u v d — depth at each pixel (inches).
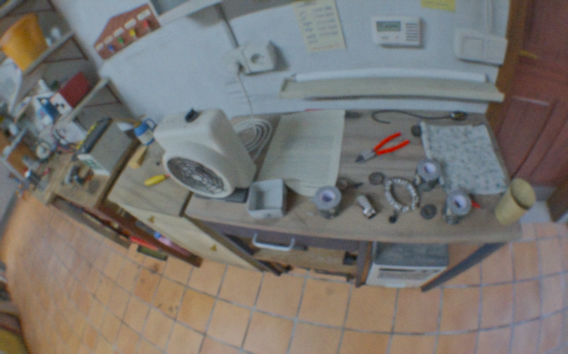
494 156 16.53
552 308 17.69
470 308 30.68
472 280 33.93
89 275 66.31
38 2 17.46
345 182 20.56
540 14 9.52
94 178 36.29
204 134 17.37
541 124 21.10
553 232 27.39
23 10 15.28
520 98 20.56
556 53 11.41
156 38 24.50
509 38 11.80
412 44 17.10
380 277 33.94
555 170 24.93
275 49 23.31
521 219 34.79
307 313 43.05
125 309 54.17
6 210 172.77
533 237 30.63
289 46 22.60
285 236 22.72
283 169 24.19
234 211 22.90
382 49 19.78
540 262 26.32
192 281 55.17
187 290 53.86
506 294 27.85
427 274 28.12
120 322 51.54
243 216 22.22
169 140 19.31
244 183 22.48
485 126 17.87
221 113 18.09
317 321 41.36
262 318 44.92
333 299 43.30
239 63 23.72
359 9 17.13
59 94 25.32
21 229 121.15
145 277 59.66
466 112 20.43
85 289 62.66
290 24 20.39
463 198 14.16
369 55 20.84
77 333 50.88
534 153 25.56
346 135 24.42
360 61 21.76
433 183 16.56
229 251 36.58
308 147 24.87
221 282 53.03
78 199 34.34
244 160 21.67
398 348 32.32
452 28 14.84
